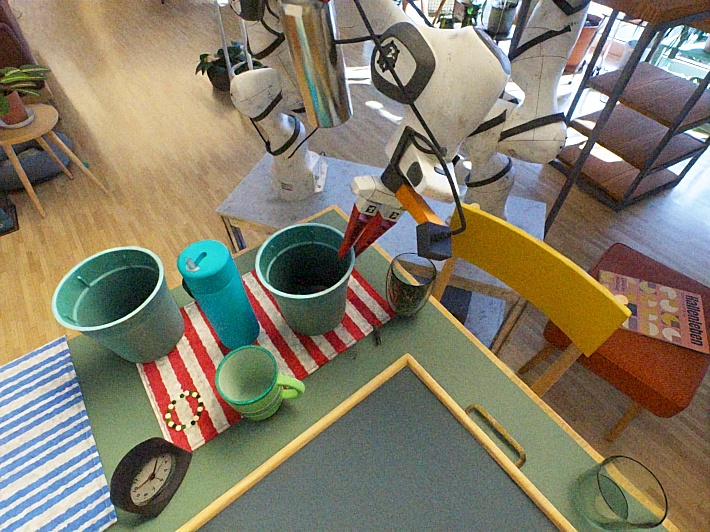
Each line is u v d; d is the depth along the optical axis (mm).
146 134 2481
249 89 962
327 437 597
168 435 604
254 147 2369
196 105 2711
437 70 458
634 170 2066
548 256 742
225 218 1225
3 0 2509
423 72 460
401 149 491
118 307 703
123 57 3248
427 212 498
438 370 670
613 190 1964
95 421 623
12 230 1933
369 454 580
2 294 1679
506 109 842
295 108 1042
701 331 1077
